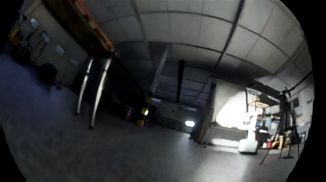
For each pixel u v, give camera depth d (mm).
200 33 2851
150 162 510
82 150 304
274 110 1663
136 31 3748
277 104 1663
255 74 2987
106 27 3783
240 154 1010
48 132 214
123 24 3472
